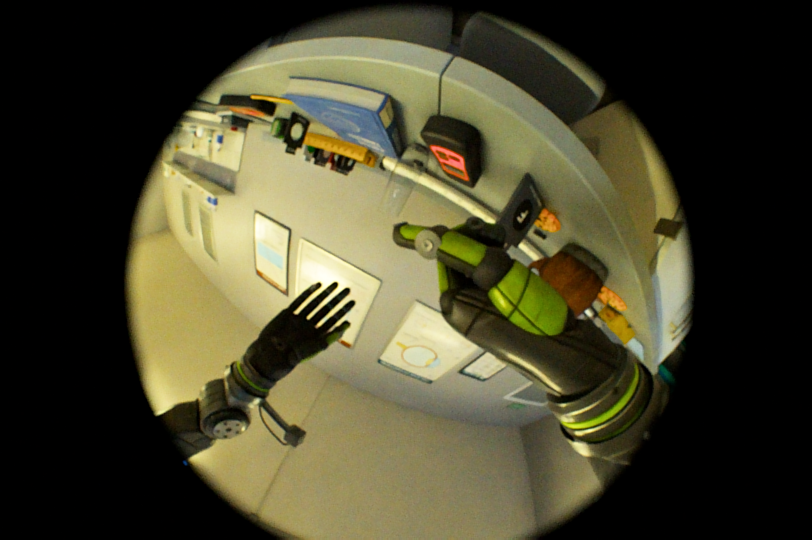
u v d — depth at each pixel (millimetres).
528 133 76
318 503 527
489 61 121
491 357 1068
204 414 58
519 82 138
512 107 64
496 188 240
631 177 121
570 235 183
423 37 161
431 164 316
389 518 596
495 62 118
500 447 1601
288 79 77
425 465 1191
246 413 100
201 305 1156
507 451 1552
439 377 1277
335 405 1416
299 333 191
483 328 67
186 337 800
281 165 635
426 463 1216
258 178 679
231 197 759
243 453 537
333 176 656
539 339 53
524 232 192
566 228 176
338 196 706
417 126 160
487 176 215
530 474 1175
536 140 77
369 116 125
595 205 85
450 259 73
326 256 879
